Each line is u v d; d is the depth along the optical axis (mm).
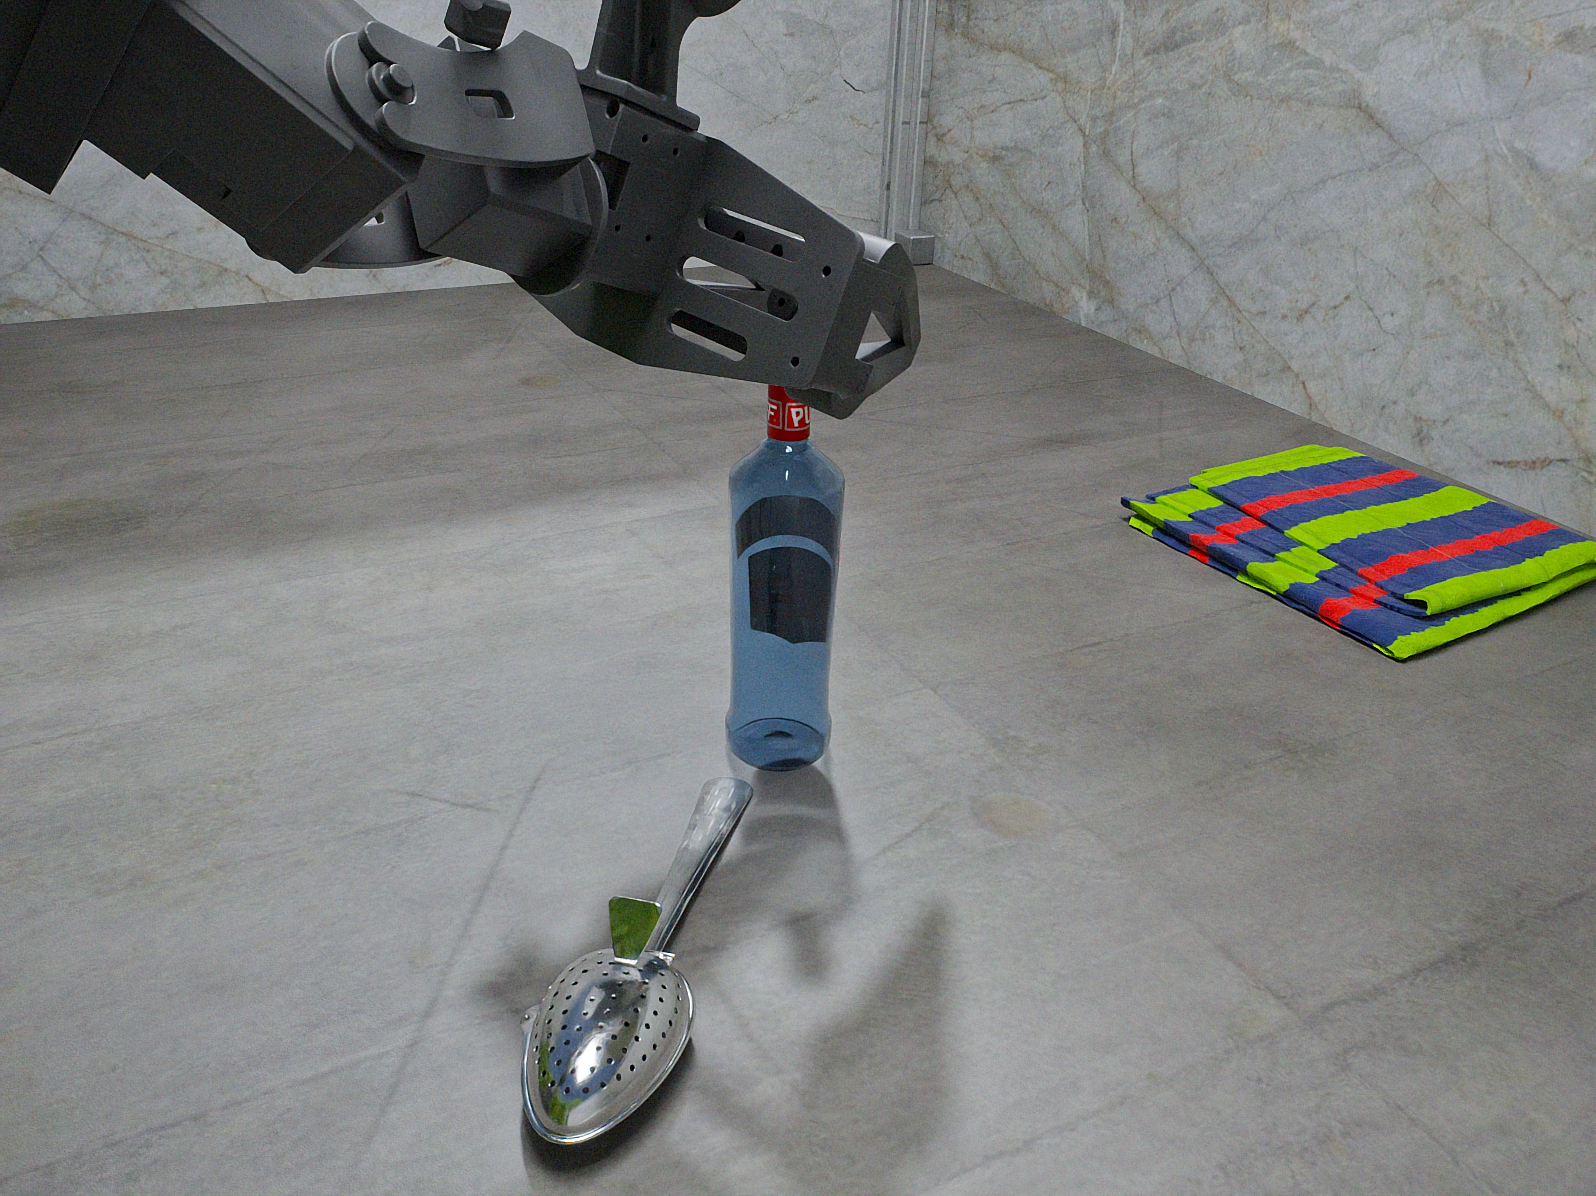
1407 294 769
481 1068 347
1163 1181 323
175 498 669
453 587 593
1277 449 798
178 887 406
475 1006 366
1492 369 729
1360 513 669
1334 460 737
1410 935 408
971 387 884
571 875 418
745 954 389
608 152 329
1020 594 609
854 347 340
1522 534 651
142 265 954
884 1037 362
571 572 611
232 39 248
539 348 926
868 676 536
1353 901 421
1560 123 670
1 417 763
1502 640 586
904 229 1219
